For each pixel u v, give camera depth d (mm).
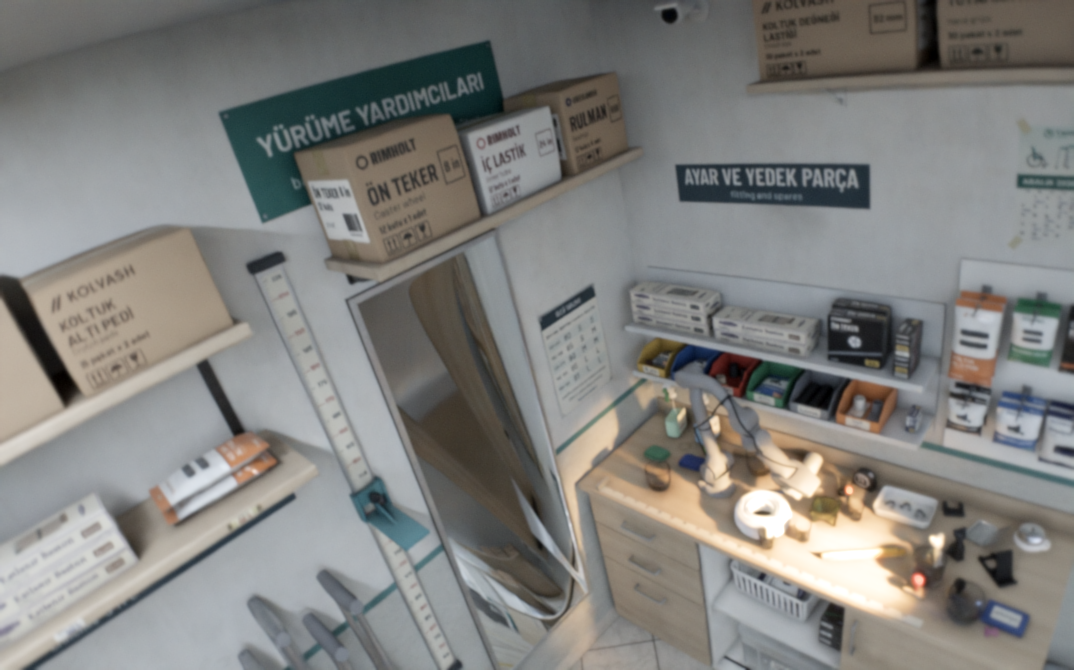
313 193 1402
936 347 1687
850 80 1282
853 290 1806
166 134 1221
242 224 1365
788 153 1753
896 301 1713
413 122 1359
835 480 2059
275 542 1556
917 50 1198
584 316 2220
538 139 1589
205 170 1289
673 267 2248
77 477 1212
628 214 2279
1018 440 1516
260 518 1504
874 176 1611
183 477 1203
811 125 1667
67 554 1014
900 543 1766
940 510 1830
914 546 1743
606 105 1740
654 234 2238
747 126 1801
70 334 944
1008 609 1465
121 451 1267
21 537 1019
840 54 1295
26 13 700
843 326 1727
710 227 2058
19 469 1132
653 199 2168
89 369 972
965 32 1104
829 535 1863
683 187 2057
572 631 2545
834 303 1792
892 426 1780
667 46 1856
